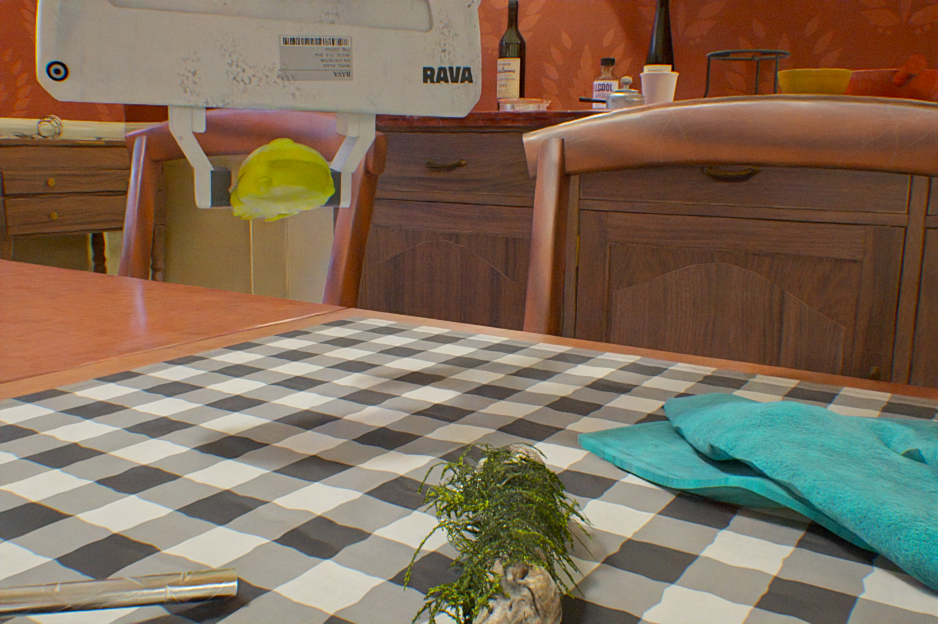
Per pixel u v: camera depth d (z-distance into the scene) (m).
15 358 0.588
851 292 1.655
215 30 0.382
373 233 2.248
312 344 0.640
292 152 0.393
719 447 0.367
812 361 1.709
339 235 0.989
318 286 3.108
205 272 3.414
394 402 0.496
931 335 1.588
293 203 0.415
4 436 0.429
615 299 1.912
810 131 0.745
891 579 0.297
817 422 0.365
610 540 0.324
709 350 1.816
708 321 1.808
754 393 0.527
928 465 0.341
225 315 0.749
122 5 0.367
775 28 2.171
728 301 1.780
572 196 1.927
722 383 0.549
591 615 0.271
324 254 3.071
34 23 3.181
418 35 0.418
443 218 2.119
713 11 2.245
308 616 0.267
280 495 0.360
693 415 0.420
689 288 1.819
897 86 1.754
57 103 3.289
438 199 2.118
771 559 0.311
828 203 1.648
